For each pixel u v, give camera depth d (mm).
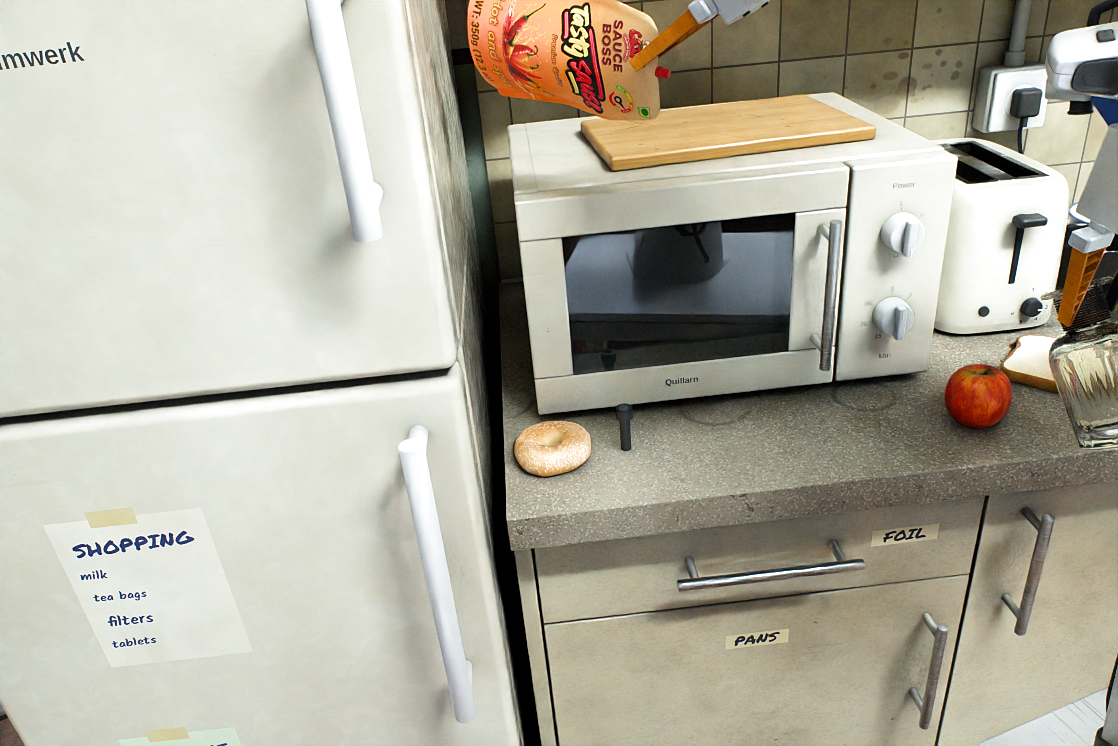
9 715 909
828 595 970
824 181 866
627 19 680
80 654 872
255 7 595
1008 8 1224
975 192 1003
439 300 714
